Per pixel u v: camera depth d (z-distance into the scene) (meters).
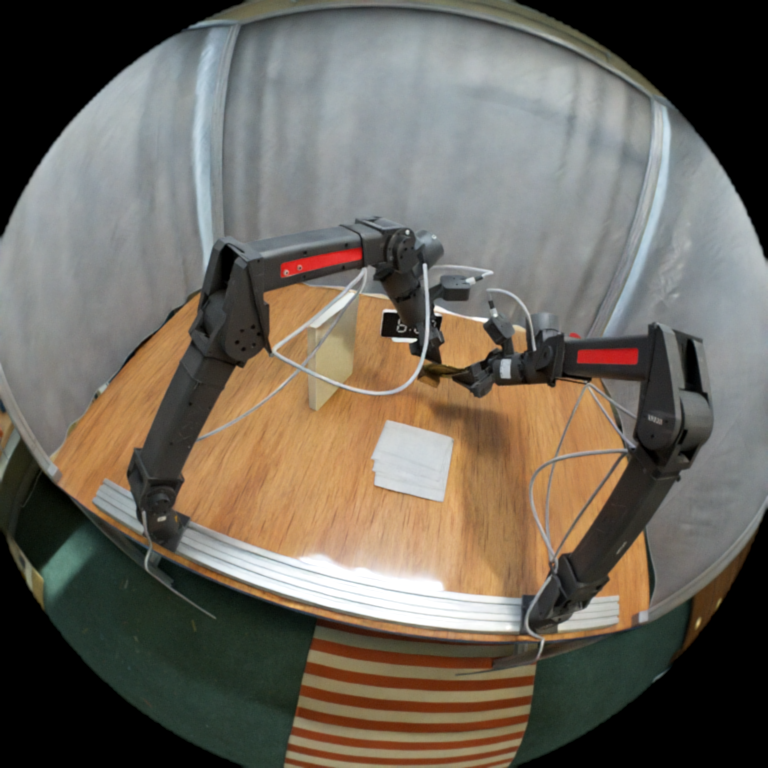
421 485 0.640
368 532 0.564
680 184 0.520
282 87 0.719
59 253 0.451
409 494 0.628
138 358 0.799
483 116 0.713
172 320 0.935
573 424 0.807
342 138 0.821
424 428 0.749
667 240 0.640
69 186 0.386
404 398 0.809
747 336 0.343
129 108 0.426
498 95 0.653
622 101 0.514
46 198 0.330
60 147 0.262
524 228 0.893
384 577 0.507
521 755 0.524
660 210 0.658
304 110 0.774
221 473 0.606
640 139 0.589
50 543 0.920
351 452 0.683
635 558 0.531
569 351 0.445
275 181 0.935
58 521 1.030
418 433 0.722
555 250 0.911
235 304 0.332
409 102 0.728
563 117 0.637
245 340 0.367
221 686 0.777
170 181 0.742
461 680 0.908
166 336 0.878
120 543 0.734
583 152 0.692
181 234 0.905
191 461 0.612
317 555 0.522
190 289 1.044
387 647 1.005
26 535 0.846
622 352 0.331
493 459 0.706
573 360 0.434
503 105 0.669
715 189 0.351
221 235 1.049
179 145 0.712
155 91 0.477
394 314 0.925
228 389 0.763
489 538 0.573
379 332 0.988
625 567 0.518
